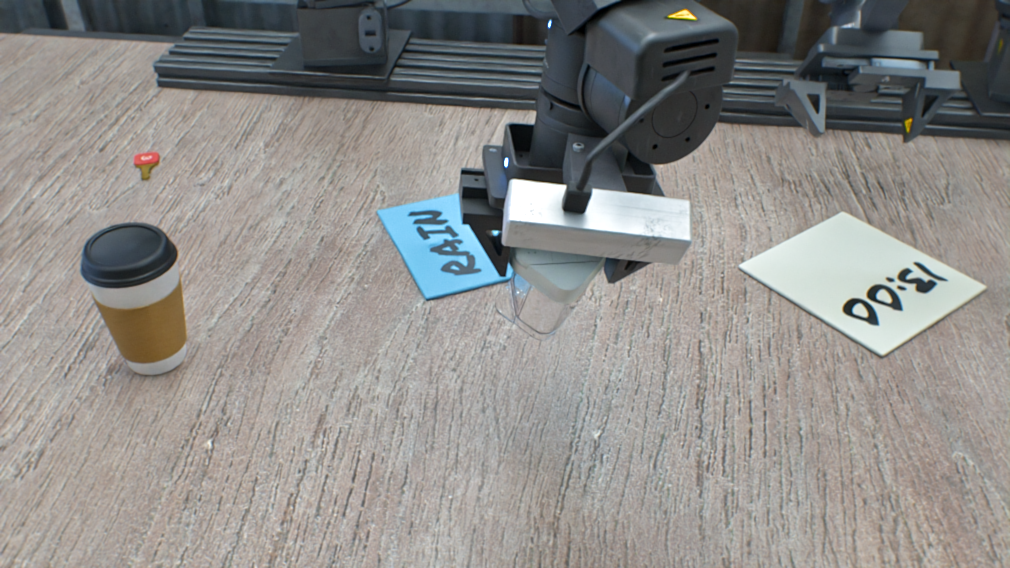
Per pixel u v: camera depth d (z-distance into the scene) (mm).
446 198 922
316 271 832
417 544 599
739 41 2430
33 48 1218
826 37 831
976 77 1074
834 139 1031
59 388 711
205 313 784
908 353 748
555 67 518
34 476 642
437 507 622
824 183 956
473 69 1107
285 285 815
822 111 834
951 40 2366
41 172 967
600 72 471
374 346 752
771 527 611
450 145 1016
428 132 1040
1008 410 697
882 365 736
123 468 648
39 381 717
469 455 659
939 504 626
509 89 1068
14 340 755
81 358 739
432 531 607
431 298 798
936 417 691
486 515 617
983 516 618
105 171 969
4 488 634
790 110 866
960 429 681
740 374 727
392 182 954
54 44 1228
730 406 699
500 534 605
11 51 1210
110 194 933
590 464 653
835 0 837
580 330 769
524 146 590
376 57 1092
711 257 852
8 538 601
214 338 759
